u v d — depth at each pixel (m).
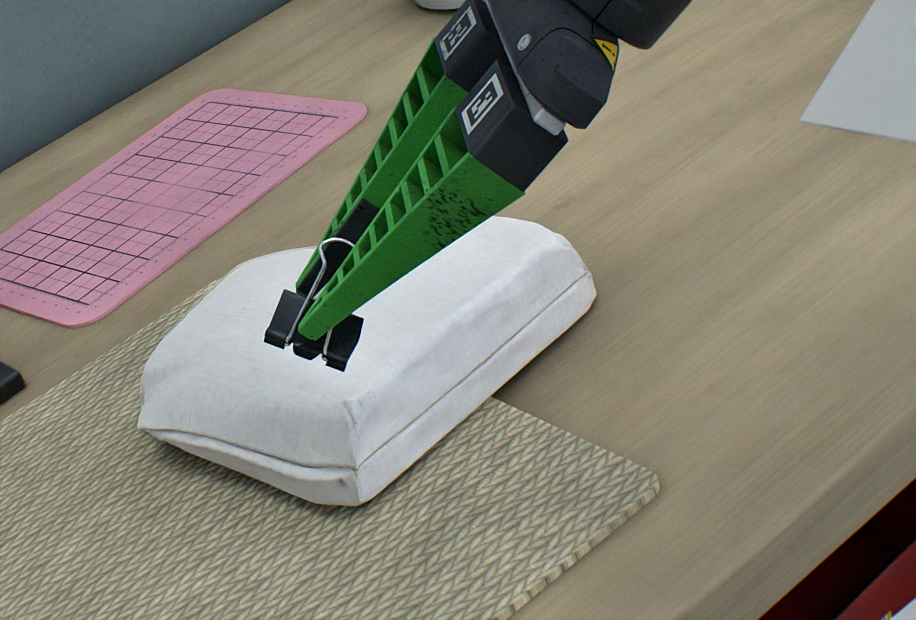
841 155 0.860
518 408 0.767
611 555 0.660
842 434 0.674
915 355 0.701
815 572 1.153
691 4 1.088
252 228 1.026
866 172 0.838
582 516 0.680
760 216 0.837
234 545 0.745
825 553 0.659
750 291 0.783
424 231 0.560
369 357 0.740
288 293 0.620
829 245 0.794
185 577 0.737
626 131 0.966
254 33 1.332
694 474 0.684
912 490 1.111
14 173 1.248
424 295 0.772
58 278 1.056
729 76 0.981
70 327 0.995
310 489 0.734
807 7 1.024
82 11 1.277
